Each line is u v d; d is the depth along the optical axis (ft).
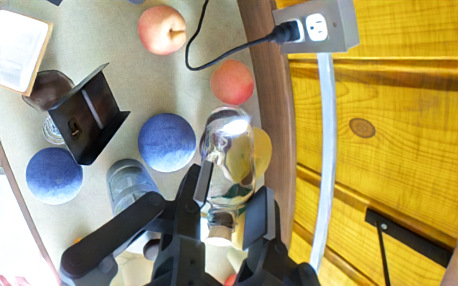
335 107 0.740
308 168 0.985
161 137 1.111
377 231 0.503
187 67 1.220
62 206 1.464
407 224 0.423
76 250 0.273
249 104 1.306
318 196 0.904
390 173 0.497
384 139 0.519
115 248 0.277
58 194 1.144
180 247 0.261
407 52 0.396
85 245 0.280
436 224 0.323
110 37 1.311
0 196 2.010
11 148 1.430
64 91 1.364
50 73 1.355
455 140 0.284
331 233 0.800
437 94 0.325
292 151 1.052
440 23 0.286
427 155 0.363
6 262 2.121
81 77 1.350
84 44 1.325
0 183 1.992
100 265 0.267
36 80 1.365
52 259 1.532
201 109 1.332
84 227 1.478
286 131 1.070
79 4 1.297
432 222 0.336
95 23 1.306
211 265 1.481
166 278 0.247
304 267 0.221
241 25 1.246
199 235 0.289
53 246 1.514
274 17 0.906
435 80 0.329
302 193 1.037
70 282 0.266
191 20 1.267
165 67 1.314
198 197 0.349
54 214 1.476
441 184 0.319
